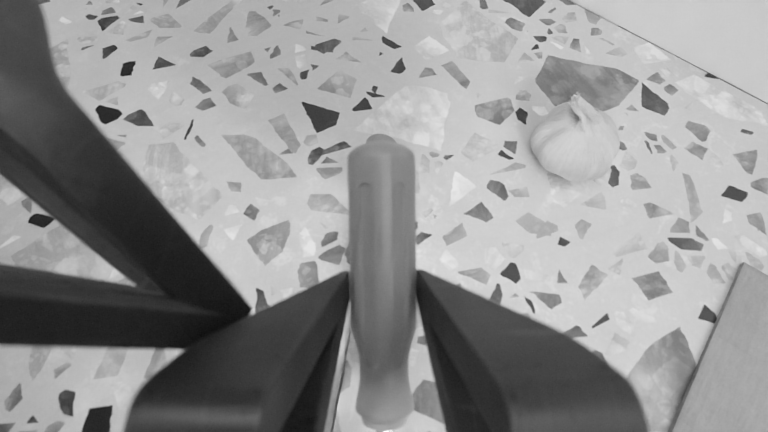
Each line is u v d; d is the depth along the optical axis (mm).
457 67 351
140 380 245
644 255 283
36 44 67
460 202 297
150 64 346
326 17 372
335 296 122
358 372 249
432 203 297
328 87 339
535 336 89
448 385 113
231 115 326
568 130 276
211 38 359
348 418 238
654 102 339
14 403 238
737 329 260
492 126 326
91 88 334
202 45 356
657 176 309
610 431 67
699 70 354
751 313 264
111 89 334
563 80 347
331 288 124
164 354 251
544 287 272
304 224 288
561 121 281
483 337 89
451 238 286
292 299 114
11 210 288
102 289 81
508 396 69
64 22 364
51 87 68
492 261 279
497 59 355
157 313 88
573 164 277
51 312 73
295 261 277
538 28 371
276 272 273
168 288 91
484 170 309
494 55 357
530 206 297
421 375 248
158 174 302
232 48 355
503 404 70
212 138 316
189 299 94
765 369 250
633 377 250
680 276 277
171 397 70
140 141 314
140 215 82
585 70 352
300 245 281
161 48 353
